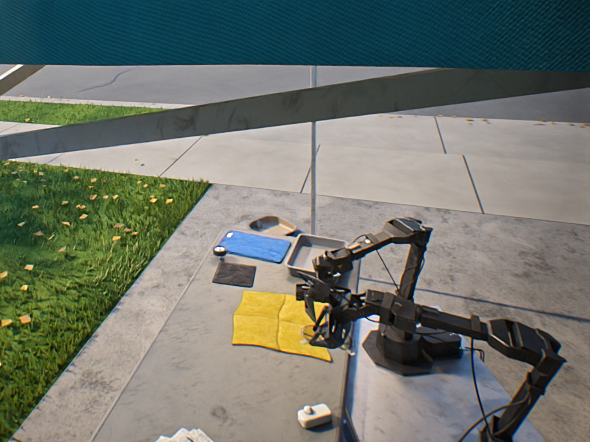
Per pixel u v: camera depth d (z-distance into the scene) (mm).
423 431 1441
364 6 231
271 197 4588
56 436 2340
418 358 1684
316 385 1559
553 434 2185
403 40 227
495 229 3812
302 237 2339
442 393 1560
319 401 1502
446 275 3310
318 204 4395
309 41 244
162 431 1439
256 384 1578
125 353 2823
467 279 3255
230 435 1413
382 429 1455
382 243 1616
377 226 3970
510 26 207
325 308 1396
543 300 3014
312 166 3315
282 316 1868
